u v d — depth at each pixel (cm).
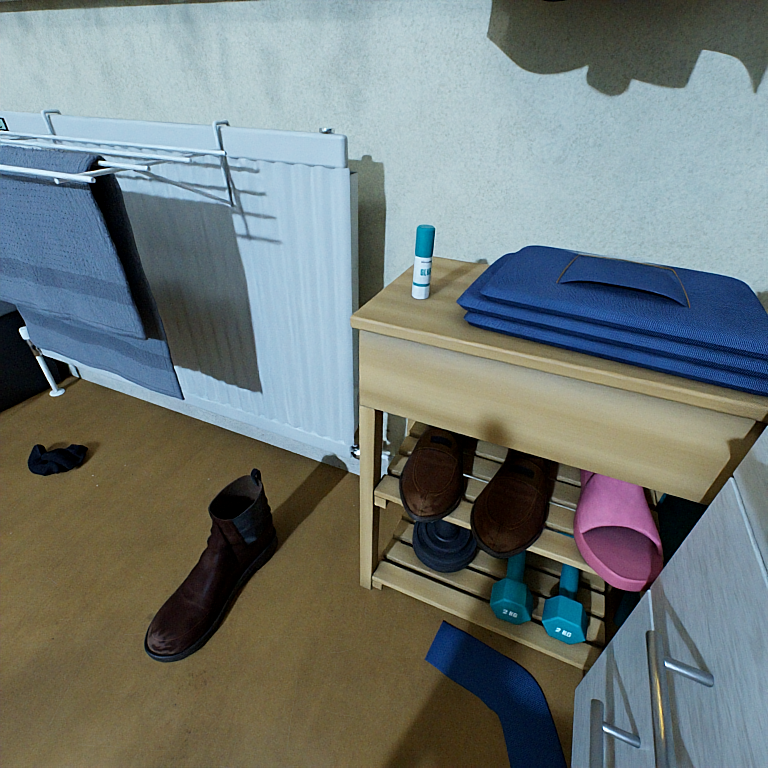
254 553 82.0
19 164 53.0
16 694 66.1
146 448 112.3
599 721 41.1
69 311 66.2
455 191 63.9
